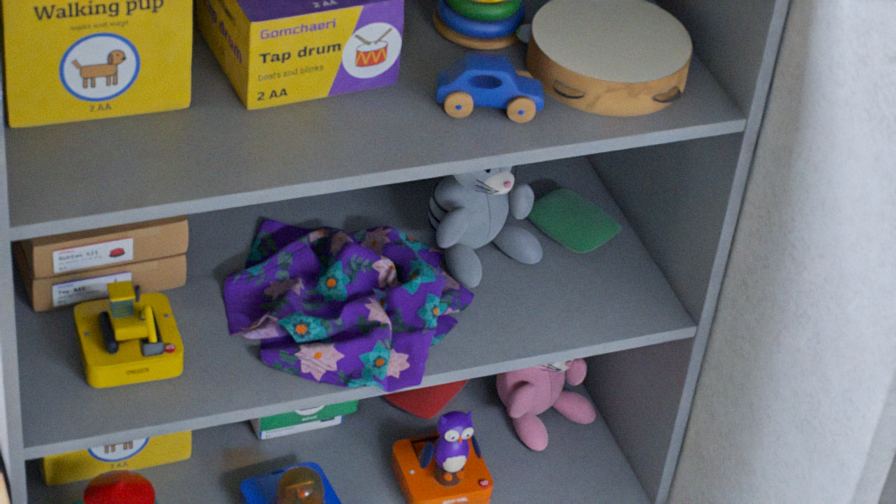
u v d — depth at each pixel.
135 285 2.434
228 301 2.450
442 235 2.490
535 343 2.450
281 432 2.749
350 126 2.208
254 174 2.123
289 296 2.432
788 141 2.258
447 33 2.353
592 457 2.782
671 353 2.591
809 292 2.264
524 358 2.427
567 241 2.580
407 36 2.360
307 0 2.181
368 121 2.218
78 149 2.127
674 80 2.279
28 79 2.110
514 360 2.423
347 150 2.173
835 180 2.170
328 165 2.148
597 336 2.471
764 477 2.440
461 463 2.636
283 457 2.723
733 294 2.448
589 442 2.805
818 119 2.185
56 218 2.034
